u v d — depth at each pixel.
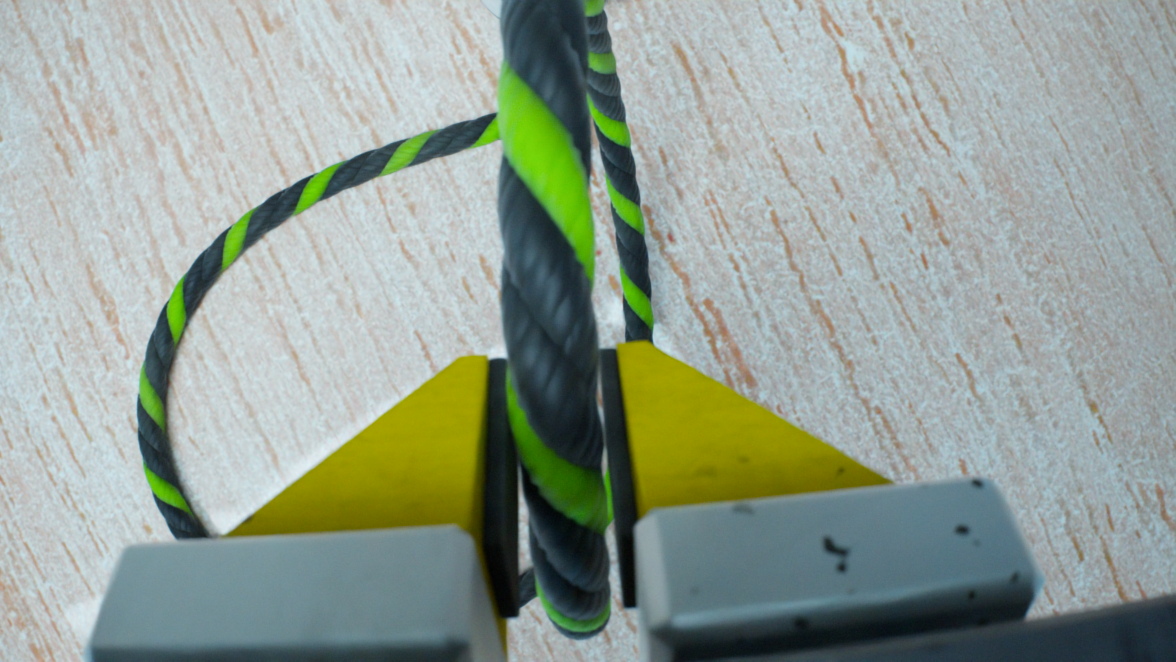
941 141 0.294
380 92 0.295
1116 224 0.294
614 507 0.083
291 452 0.296
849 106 0.294
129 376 0.296
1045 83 0.294
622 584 0.082
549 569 0.101
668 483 0.073
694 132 0.294
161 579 0.061
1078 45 0.293
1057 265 0.294
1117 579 0.296
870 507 0.063
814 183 0.294
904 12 0.294
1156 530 0.295
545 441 0.087
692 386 0.087
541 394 0.084
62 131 0.295
